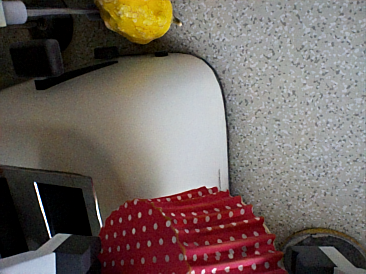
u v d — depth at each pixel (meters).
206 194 0.115
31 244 0.189
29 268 0.079
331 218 0.311
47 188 0.176
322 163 0.296
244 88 0.298
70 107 0.155
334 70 0.264
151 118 0.169
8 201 0.214
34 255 0.083
